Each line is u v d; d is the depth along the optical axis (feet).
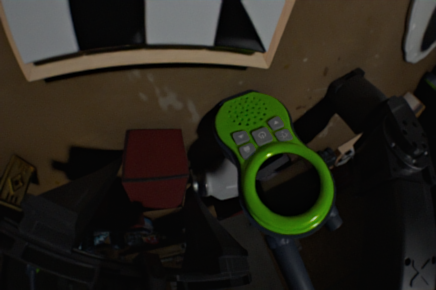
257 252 6.071
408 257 0.172
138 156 0.339
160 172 0.339
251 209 0.249
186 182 0.380
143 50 0.194
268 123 0.342
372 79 0.602
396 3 0.271
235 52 0.255
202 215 0.384
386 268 0.198
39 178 0.336
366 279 0.240
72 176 0.413
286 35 0.323
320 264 5.275
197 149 0.571
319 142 0.990
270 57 0.286
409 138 0.278
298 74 0.441
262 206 0.248
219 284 0.304
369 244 0.292
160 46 0.201
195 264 0.328
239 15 0.178
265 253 5.996
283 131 0.322
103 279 4.788
